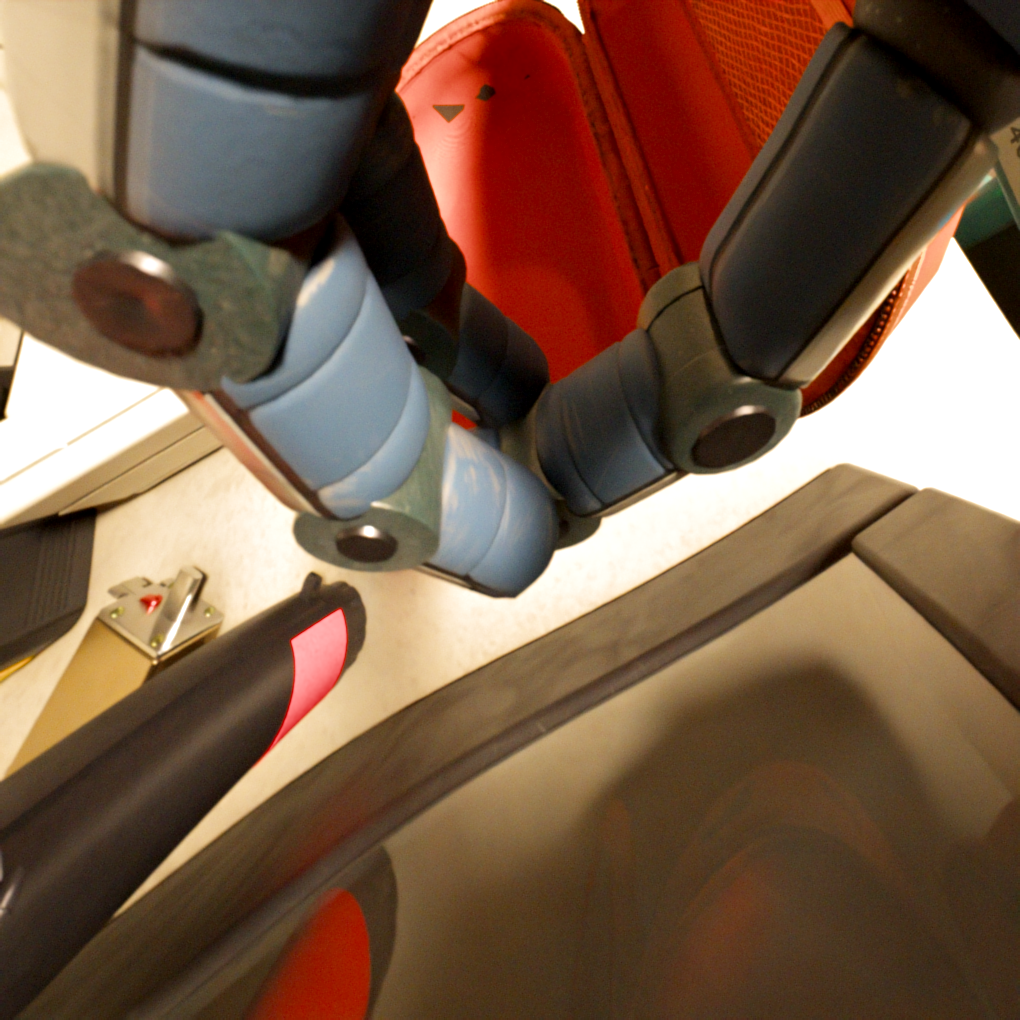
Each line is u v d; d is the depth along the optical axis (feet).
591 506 0.180
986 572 0.257
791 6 0.455
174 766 0.395
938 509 0.343
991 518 0.296
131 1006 0.393
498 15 0.776
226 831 0.592
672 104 0.647
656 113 0.640
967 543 0.288
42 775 0.347
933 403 0.617
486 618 0.625
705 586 0.478
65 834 0.340
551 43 0.779
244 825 0.559
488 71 0.857
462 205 0.845
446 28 0.786
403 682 0.611
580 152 0.839
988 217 1.794
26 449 0.624
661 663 0.390
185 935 0.432
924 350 0.644
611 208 0.765
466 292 0.202
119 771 0.371
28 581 0.690
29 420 0.641
